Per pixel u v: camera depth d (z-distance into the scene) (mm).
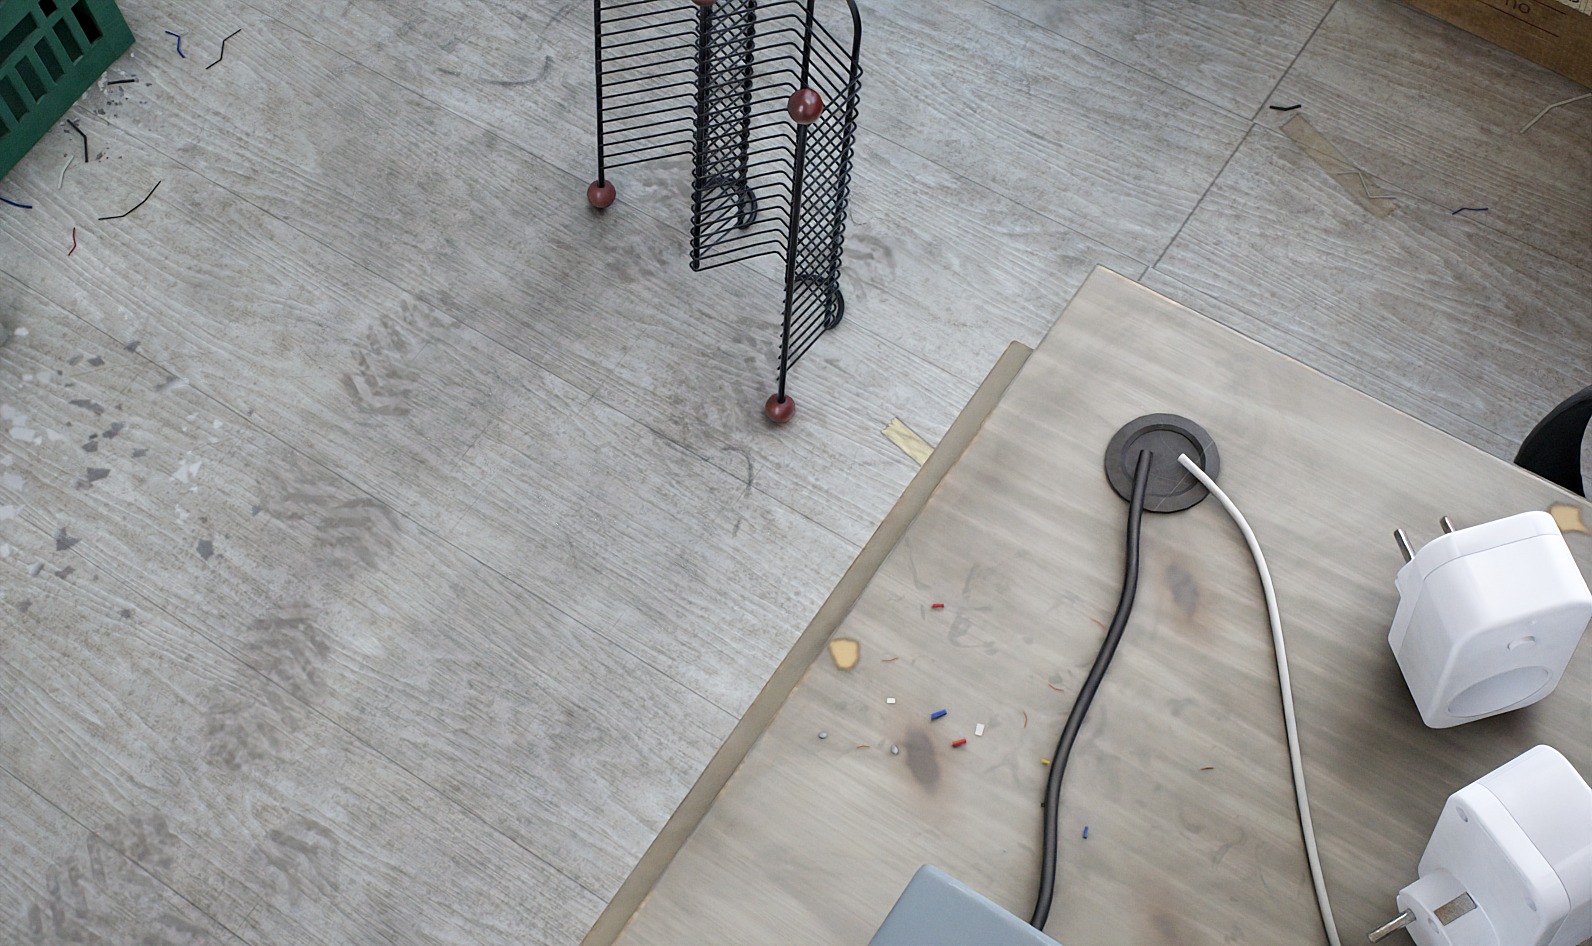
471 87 2339
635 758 1967
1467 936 828
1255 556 952
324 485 2132
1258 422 986
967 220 2195
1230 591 950
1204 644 940
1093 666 936
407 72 2358
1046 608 955
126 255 2285
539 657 2023
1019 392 1006
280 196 2299
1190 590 952
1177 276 2139
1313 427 982
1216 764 914
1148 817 907
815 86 2292
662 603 2035
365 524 2107
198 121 2357
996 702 937
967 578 965
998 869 904
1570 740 904
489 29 2373
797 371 2135
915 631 956
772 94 2293
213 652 2061
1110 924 888
